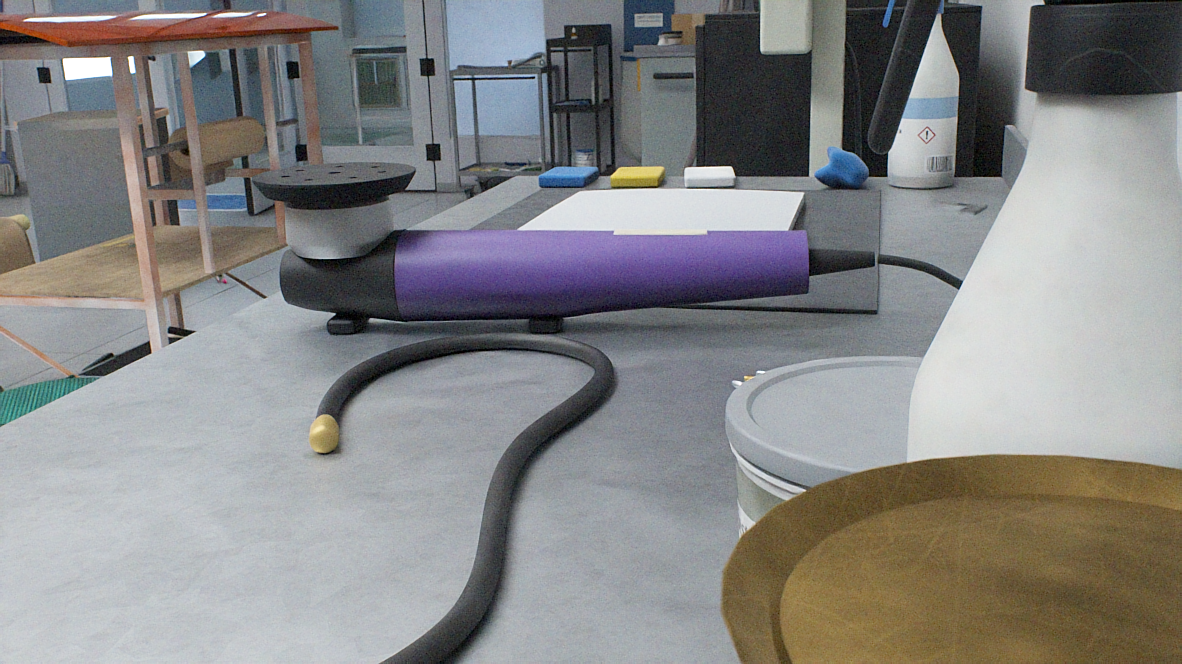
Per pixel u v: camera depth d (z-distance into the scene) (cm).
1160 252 26.3
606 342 85.6
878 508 18.5
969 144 212.5
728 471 61.4
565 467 62.6
